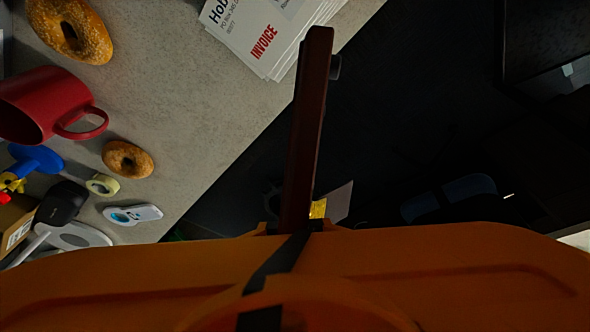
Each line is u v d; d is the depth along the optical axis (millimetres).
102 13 291
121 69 338
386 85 1244
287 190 113
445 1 990
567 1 826
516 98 952
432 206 1216
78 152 450
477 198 1008
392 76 1211
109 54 312
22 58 331
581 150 995
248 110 379
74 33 307
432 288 62
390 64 1170
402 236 90
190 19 293
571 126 737
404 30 1067
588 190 914
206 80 346
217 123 397
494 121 1376
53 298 62
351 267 70
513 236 85
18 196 532
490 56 1133
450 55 1135
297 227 113
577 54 943
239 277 68
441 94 1271
